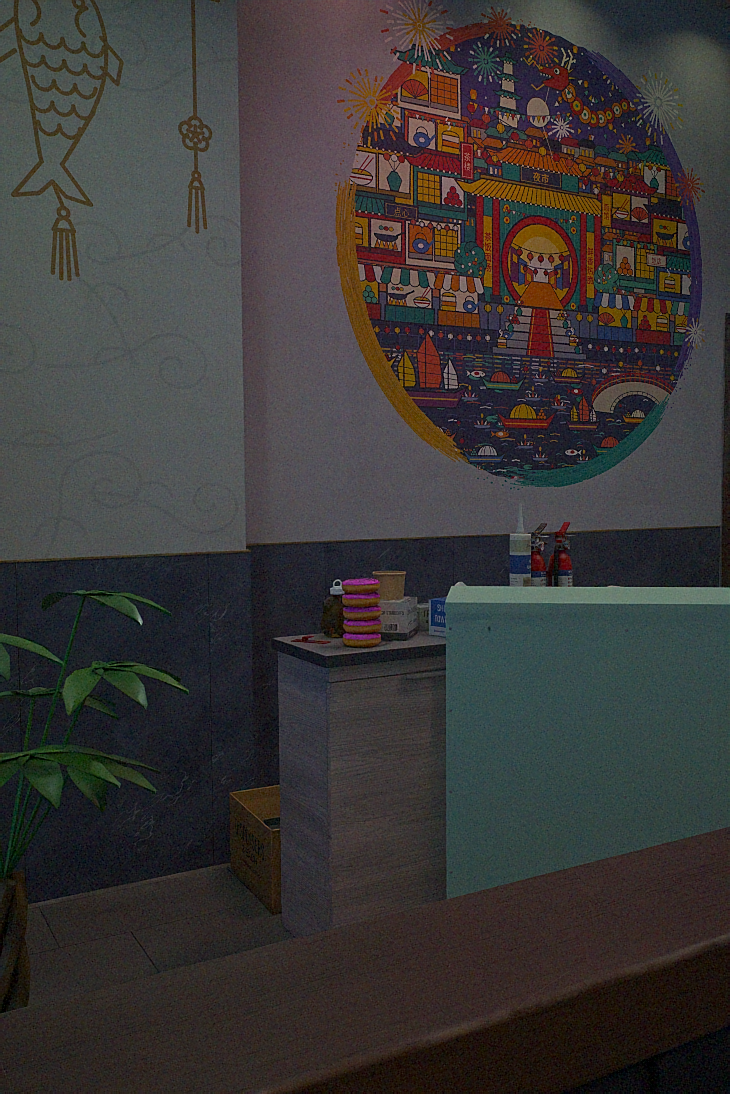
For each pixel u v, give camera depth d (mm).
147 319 3086
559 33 4257
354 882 2571
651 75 4531
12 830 1302
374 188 3852
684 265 4697
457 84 4015
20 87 2866
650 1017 427
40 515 2958
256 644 3695
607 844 2167
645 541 4652
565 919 469
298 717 2679
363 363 3869
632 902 488
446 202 4019
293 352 3720
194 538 3200
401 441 3974
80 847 3059
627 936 451
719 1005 448
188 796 3225
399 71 3879
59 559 2979
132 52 3020
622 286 4512
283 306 3690
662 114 4577
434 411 4044
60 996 2444
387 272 3901
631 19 4455
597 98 4381
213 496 3225
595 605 2134
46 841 3007
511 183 4174
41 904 2987
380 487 3937
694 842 569
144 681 3132
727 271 4844
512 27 4134
